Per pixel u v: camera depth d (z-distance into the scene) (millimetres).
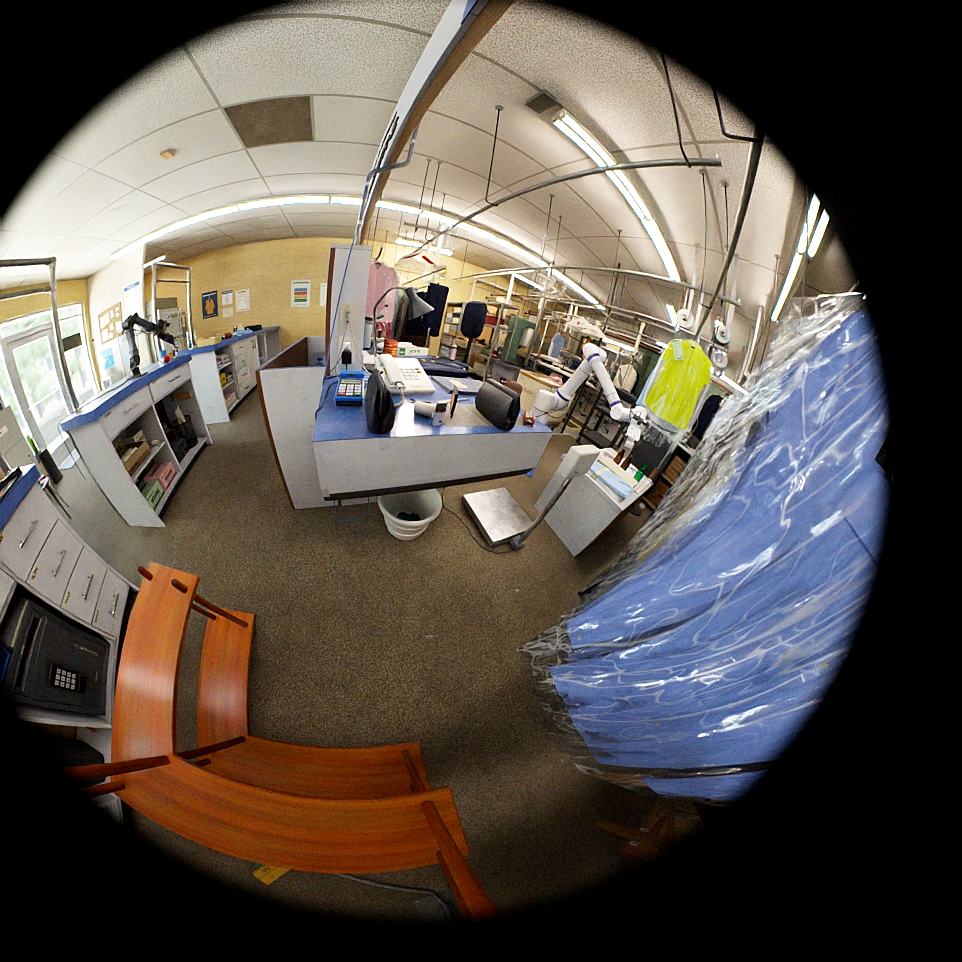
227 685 331
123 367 1253
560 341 4455
